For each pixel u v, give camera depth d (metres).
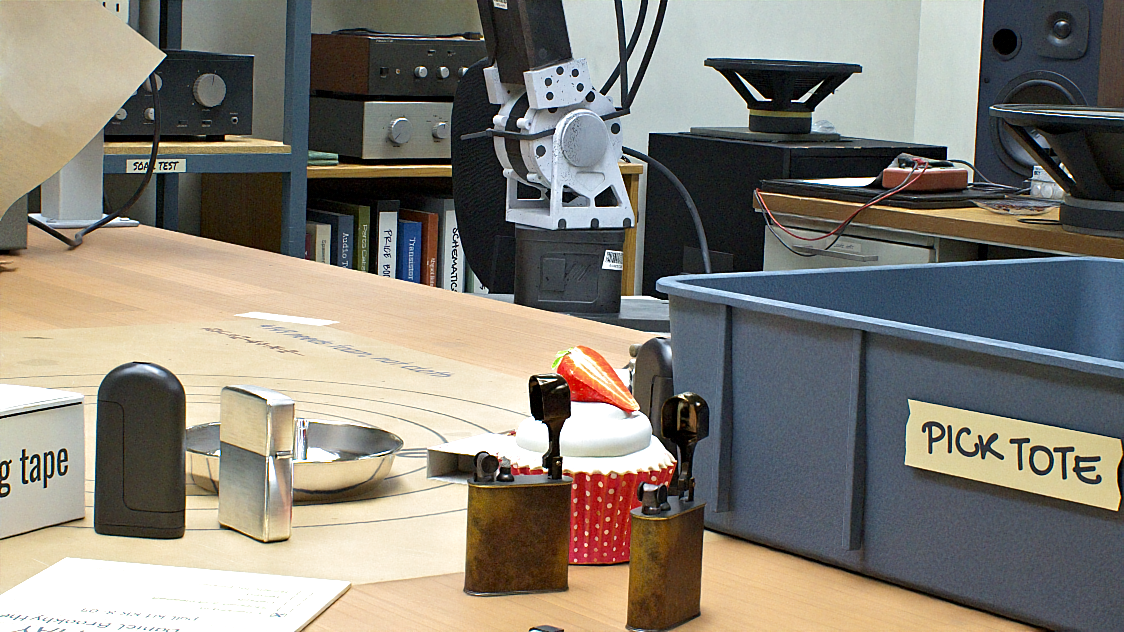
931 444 0.862
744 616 0.841
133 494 0.921
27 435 0.917
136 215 4.224
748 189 4.604
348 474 1.001
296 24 3.797
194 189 4.286
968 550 0.858
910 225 4.119
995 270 1.107
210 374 1.324
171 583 0.845
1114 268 1.142
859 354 0.886
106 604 0.812
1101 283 1.144
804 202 4.334
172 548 0.908
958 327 1.094
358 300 1.673
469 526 0.855
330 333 1.503
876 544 0.895
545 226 1.887
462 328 1.551
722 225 4.670
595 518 0.904
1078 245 3.818
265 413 0.916
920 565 0.878
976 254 4.172
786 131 4.707
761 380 0.936
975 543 0.854
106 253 1.904
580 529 0.905
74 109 1.796
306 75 3.819
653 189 4.838
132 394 0.918
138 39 1.773
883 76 5.251
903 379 0.874
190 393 1.259
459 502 1.013
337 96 4.338
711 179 4.691
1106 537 0.805
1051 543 0.825
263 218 4.102
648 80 4.865
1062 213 3.871
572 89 1.869
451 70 4.237
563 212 1.879
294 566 0.888
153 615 0.801
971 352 0.845
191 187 4.282
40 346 1.401
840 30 5.159
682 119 4.930
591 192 1.890
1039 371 0.821
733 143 4.634
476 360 1.416
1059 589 0.825
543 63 1.855
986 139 4.743
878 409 0.886
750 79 4.717
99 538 0.920
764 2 5.022
